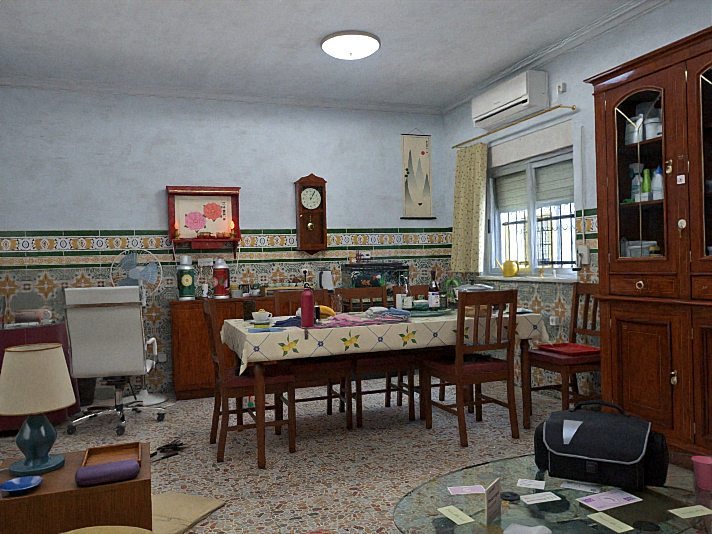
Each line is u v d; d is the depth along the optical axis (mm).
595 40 4061
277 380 3402
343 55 4232
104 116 5016
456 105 5836
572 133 4331
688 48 2929
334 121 5729
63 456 1730
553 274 4540
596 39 4052
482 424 3912
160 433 3910
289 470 3144
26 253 4802
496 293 3499
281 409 4135
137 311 3881
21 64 4461
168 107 5196
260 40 4114
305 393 4989
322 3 3554
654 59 3119
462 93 5563
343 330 3280
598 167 3529
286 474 3085
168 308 5183
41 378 1618
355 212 5802
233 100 5384
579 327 4290
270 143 5511
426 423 3852
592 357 3790
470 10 3713
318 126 5673
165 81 4966
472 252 5274
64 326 4306
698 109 2887
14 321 4507
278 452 3449
